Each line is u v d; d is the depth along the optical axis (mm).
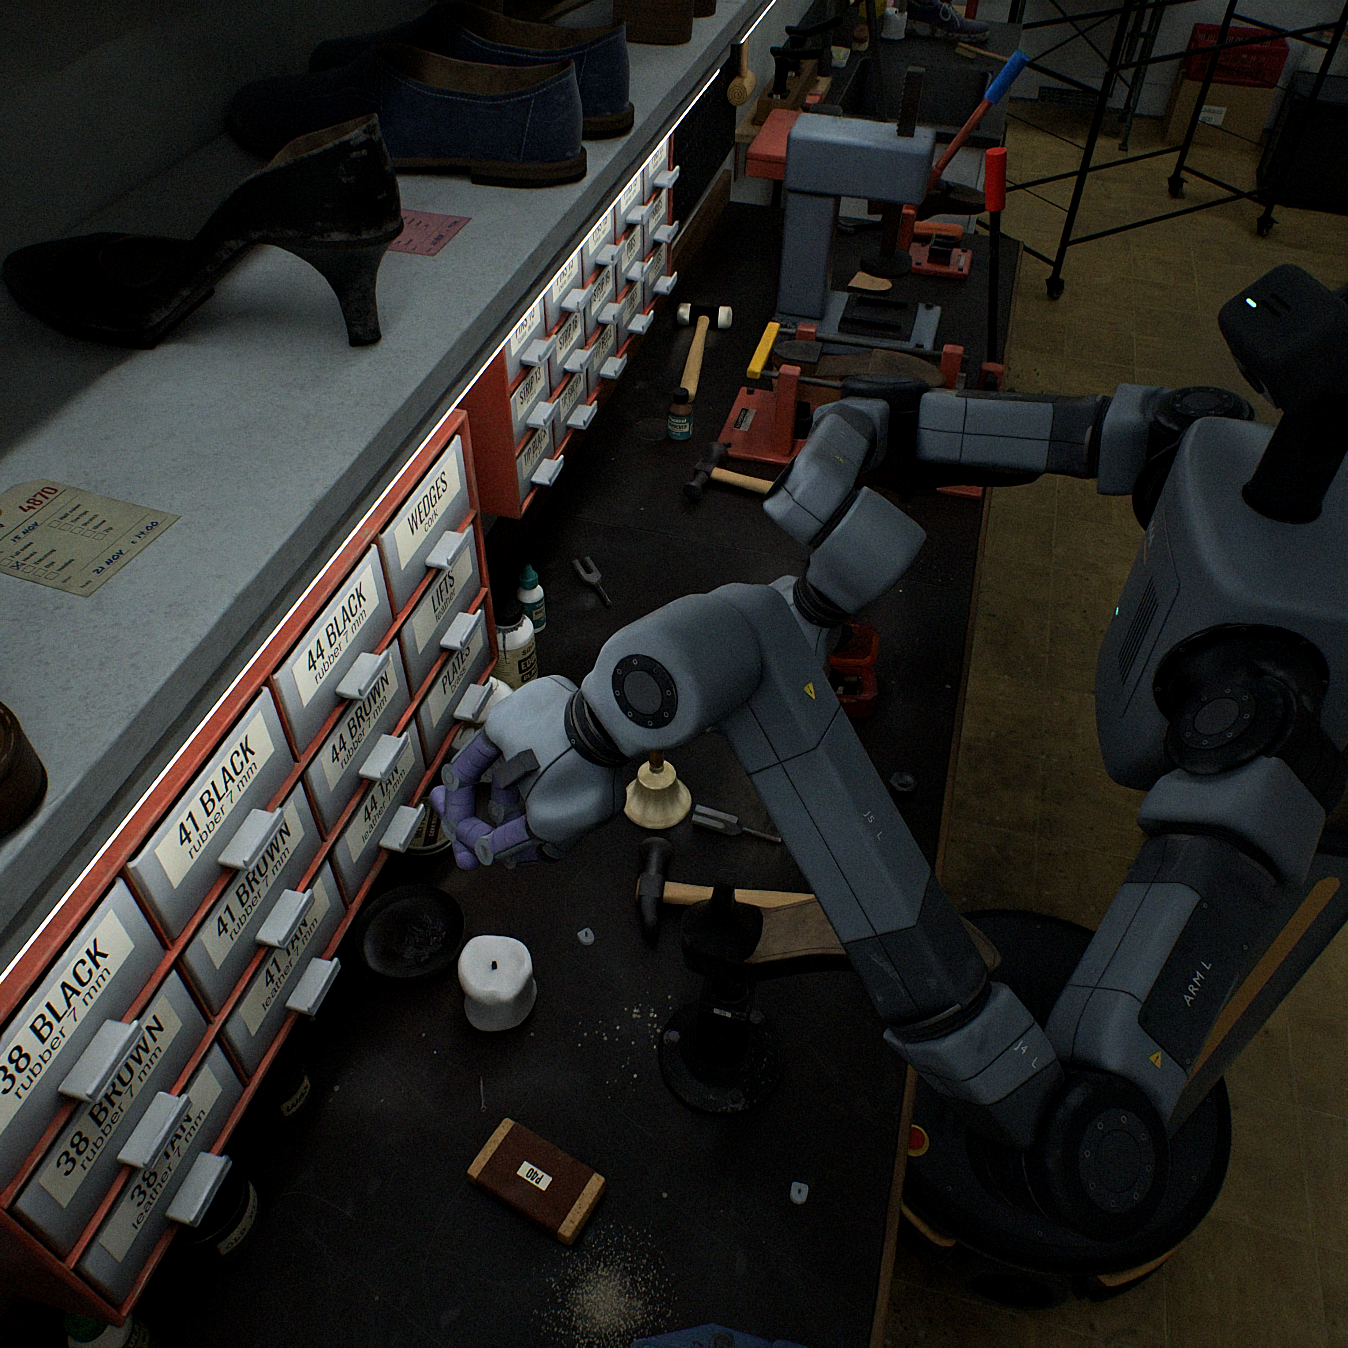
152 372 609
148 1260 721
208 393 596
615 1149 1033
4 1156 565
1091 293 4235
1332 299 823
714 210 2441
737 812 1316
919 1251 1709
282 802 771
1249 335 855
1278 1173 1910
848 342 1825
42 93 692
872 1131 1052
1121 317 4105
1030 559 3081
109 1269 677
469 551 1002
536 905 1218
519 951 1096
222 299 670
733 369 2038
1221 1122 1701
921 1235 1707
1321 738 871
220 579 489
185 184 788
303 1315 929
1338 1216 1863
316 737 797
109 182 760
